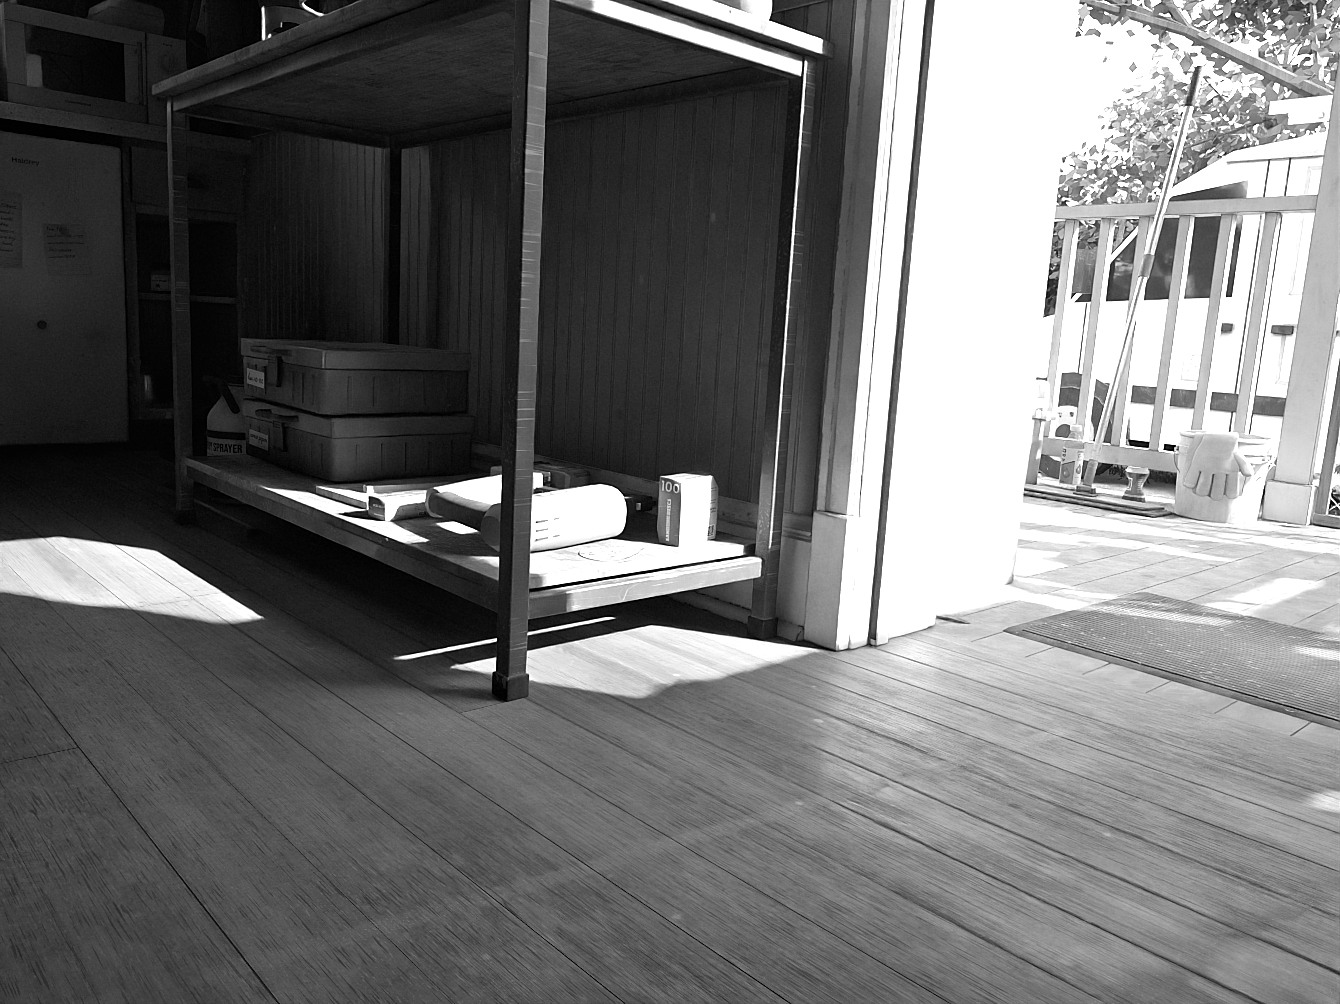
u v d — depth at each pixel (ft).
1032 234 6.050
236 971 2.358
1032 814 3.365
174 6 11.085
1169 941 2.687
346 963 2.407
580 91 5.666
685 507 4.901
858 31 4.613
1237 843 3.246
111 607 5.009
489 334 7.102
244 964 2.384
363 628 4.903
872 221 4.656
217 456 6.893
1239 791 3.631
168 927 2.507
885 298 4.738
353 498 5.480
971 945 2.620
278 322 9.728
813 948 2.570
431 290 7.628
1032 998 2.422
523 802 3.250
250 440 6.781
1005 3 5.495
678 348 5.723
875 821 3.256
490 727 3.821
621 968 2.448
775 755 3.715
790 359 4.889
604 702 4.134
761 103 5.154
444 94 5.949
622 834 3.084
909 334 4.841
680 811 3.249
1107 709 4.377
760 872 2.913
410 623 5.023
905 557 5.188
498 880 2.797
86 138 9.506
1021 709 4.318
